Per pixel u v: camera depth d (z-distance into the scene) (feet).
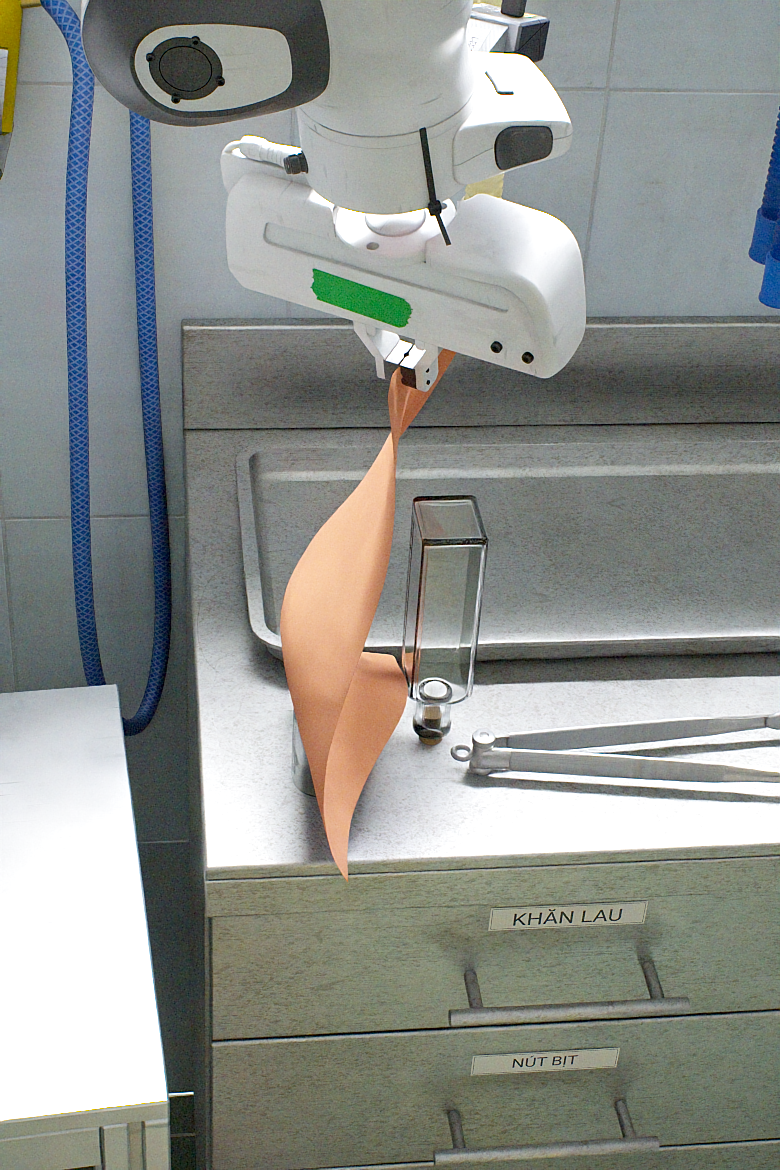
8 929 3.847
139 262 4.816
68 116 4.707
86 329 4.685
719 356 5.283
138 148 4.619
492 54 3.058
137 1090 3.532
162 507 5.344
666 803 4.063
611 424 5.382
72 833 4.089
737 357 5.292
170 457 5.337
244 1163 4.563
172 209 4.888
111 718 4.413
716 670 4.460
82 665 5.742
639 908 4.187
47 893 3.937
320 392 5.199
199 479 5.019
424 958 4.204
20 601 5.573
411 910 4.107
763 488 5.119
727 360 5.294
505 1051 4.429
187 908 6.417
